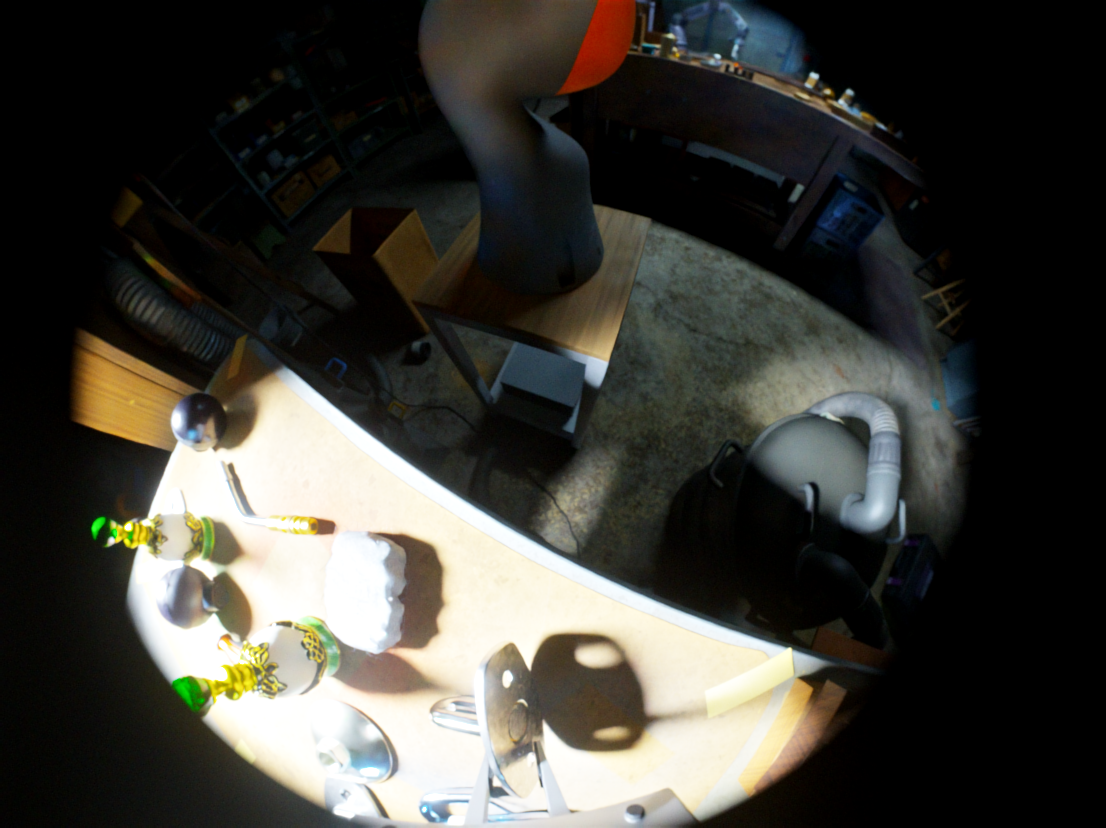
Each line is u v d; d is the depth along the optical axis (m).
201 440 0.183
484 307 0.478
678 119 1.099
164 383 0.213
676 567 0.890
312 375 0.668
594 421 1.123
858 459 0.399
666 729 0.108
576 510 1.010
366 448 0.199
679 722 0.109
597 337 0.436
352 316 1.470
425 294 0.505
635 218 0.534
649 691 0.122
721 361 1.157
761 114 0.831
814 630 0.679
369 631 0.130
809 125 0.723
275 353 0.262
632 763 0.101
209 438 0.191
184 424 0.169
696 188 1.403
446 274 0.518
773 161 0.992
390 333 1.386
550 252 0.411
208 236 0.675
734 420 1.058
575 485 1.043
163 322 0.212
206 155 1.168
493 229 0.405
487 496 1.018
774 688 0.106
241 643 0.132
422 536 0.173
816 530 0.368
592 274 0.475
